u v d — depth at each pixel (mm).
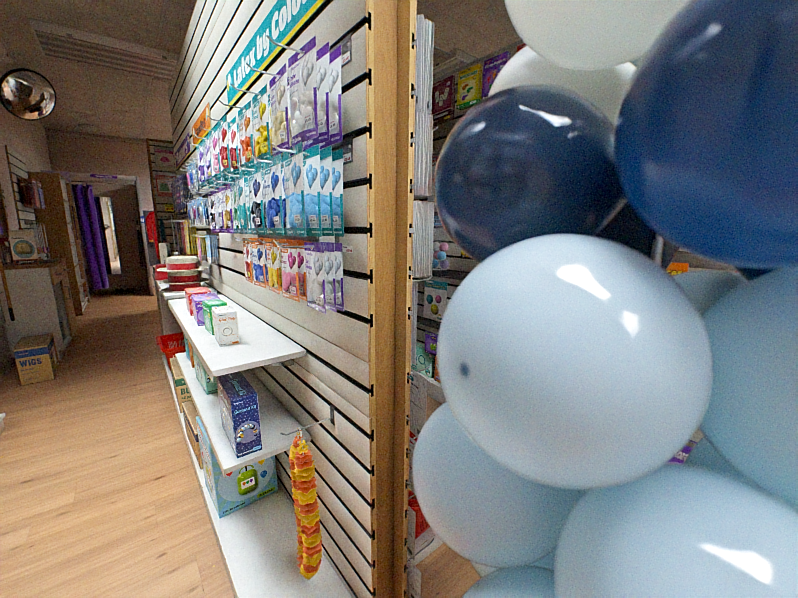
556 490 338
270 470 1419
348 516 969
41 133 5262
